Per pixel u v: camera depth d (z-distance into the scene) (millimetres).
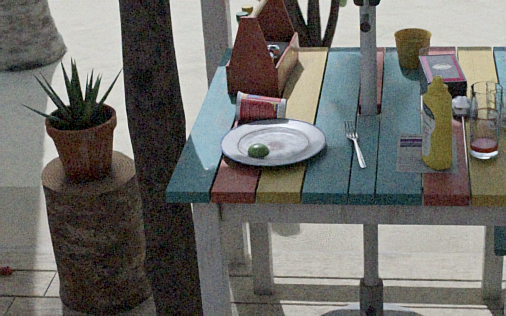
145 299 3127
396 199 2108
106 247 2975
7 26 4803
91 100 2875
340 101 2510
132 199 2984
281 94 2582
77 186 2939
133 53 2450
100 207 2911
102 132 2882
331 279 3164
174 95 2537
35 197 3748
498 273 2972
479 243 3295
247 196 2150
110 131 2907
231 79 2567
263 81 2549
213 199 2165
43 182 2973
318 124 2406
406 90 2544
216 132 2402
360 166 2207
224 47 2941
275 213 2228
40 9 4851
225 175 2216
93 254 2978
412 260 3225
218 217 2235
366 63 2388
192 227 2724
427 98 2130
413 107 2455
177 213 2657
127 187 2956
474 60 2682
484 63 2661
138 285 3090
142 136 2548
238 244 3238
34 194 3769
